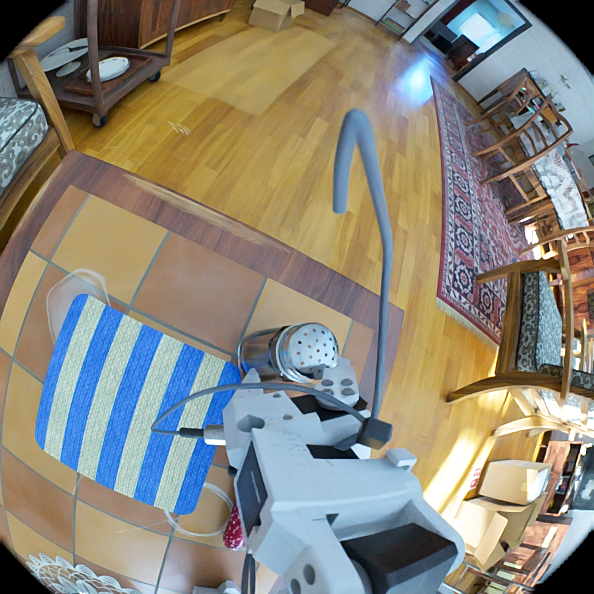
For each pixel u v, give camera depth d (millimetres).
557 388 544
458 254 1223
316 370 151
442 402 1005
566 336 583
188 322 226
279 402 119
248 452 82
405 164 1208
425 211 1181
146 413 194
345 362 183
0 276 150
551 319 899
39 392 155
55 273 181
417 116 1451
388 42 1892
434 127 1521
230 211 798
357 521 61
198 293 234
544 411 826
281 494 56
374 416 91
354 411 94
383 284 82
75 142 612
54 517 120
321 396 99
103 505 154
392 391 907
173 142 761
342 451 92
